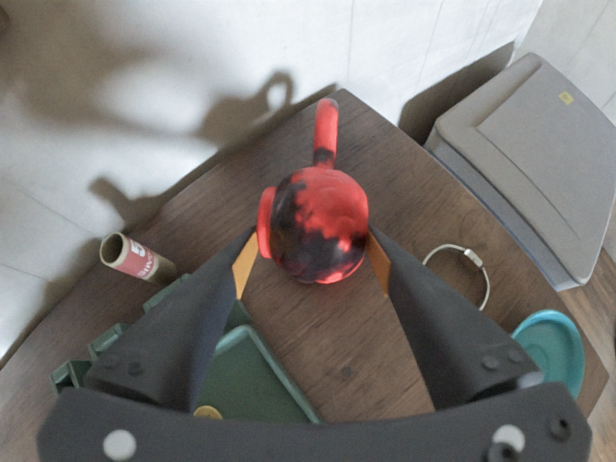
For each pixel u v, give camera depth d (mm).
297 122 263
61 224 172
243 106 235
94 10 88
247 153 252
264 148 253
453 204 224
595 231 327
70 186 159
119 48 118
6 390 157
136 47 126
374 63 306
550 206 349
